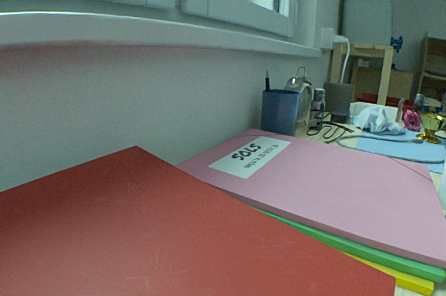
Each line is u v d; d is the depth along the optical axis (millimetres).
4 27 149
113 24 223
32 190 186
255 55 512
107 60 258
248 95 524
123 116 292
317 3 782
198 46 329
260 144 409
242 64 479
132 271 136
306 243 173
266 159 349
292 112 483
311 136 545
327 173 307
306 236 180
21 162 208
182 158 397
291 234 181
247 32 621
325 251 167
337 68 1025
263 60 545
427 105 1622
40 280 117
